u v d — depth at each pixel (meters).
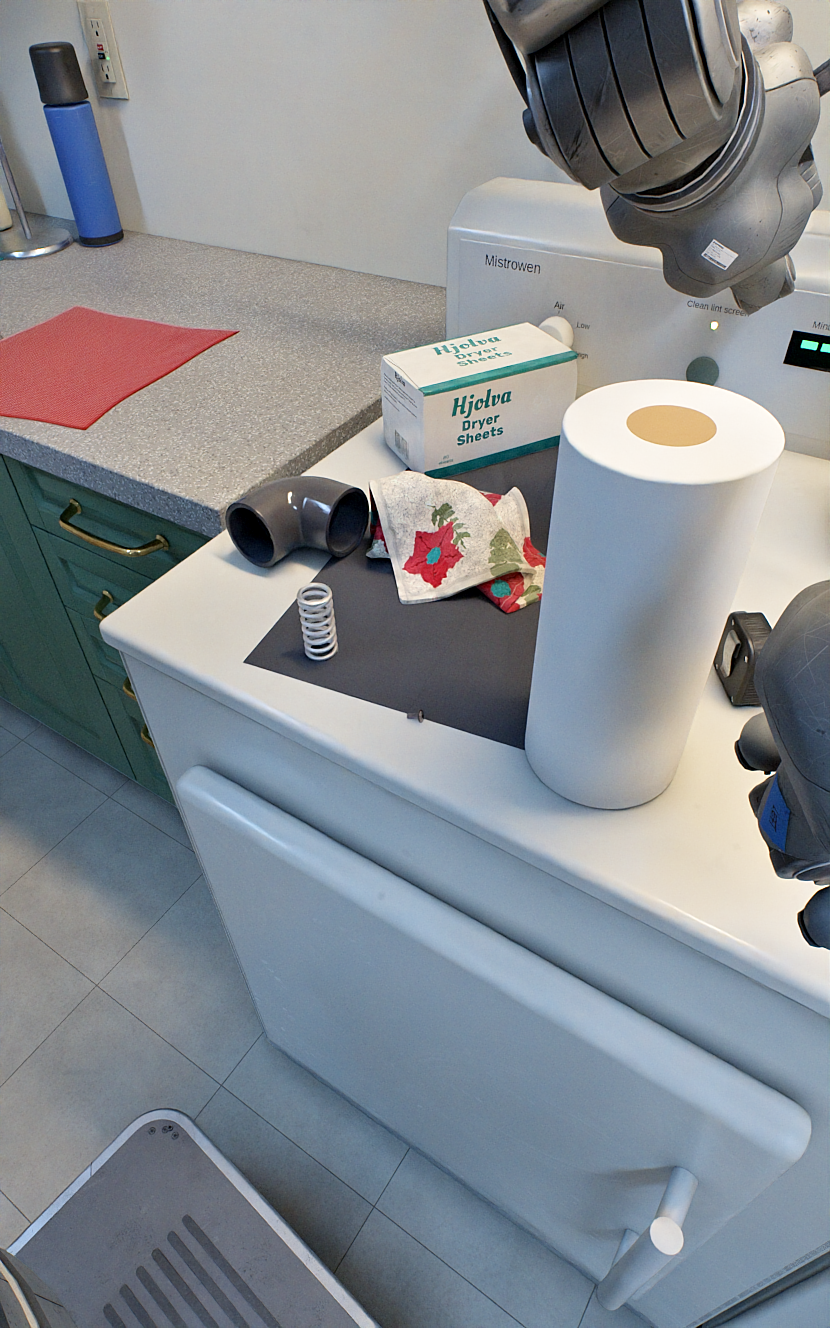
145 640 0.633
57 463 0.895
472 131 1.010
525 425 0.775
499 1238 1.115
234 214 1.300
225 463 0.832
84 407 0.942
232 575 0.686
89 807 1.692
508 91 0.959
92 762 1.780
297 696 0.580
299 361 1.002
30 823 1.670
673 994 0.512
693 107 0.346
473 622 0.626
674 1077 0.505
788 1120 0.482
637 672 0.412
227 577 0.685
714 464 0.341
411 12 0.969
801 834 0.272
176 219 1.377
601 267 0.777
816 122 0.463
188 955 1.443
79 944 1.469
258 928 0.800
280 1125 1.235
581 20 0.336
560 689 0.449
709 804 0.495
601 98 0.347
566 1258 1.056
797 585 0.638
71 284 1.259
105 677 1.305
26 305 1.203
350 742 0.547
